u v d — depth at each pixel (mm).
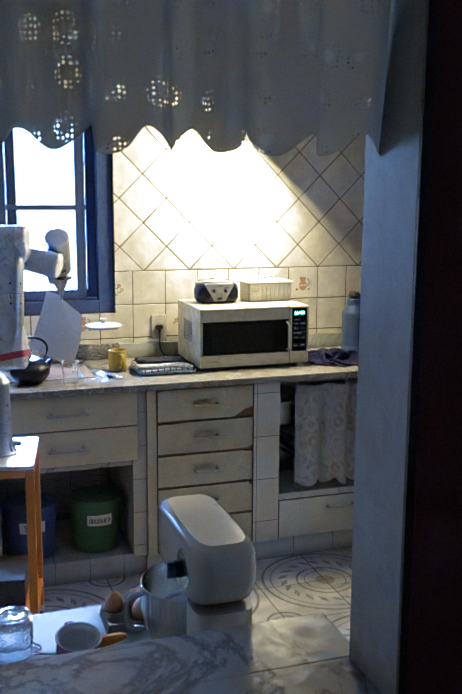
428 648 1255
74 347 3868
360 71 1156
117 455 3795
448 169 1131
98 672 1347
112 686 1310
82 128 1010
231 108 1077
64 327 3869
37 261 3468
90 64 1030
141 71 1046
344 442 4113
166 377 3893
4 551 3968
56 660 1380
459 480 1222
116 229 4216
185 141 4247
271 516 4081
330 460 4156
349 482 4242
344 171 4538
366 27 1139
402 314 1178
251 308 4033
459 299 1171
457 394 1196
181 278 4361
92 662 1374
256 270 4479
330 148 1189
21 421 3638
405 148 1149
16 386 3702
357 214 4603
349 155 4531
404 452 1193
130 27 1046
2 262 3076
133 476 3856
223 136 1083
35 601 3138
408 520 1202
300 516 4130
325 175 4508
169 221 4291
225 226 4386
